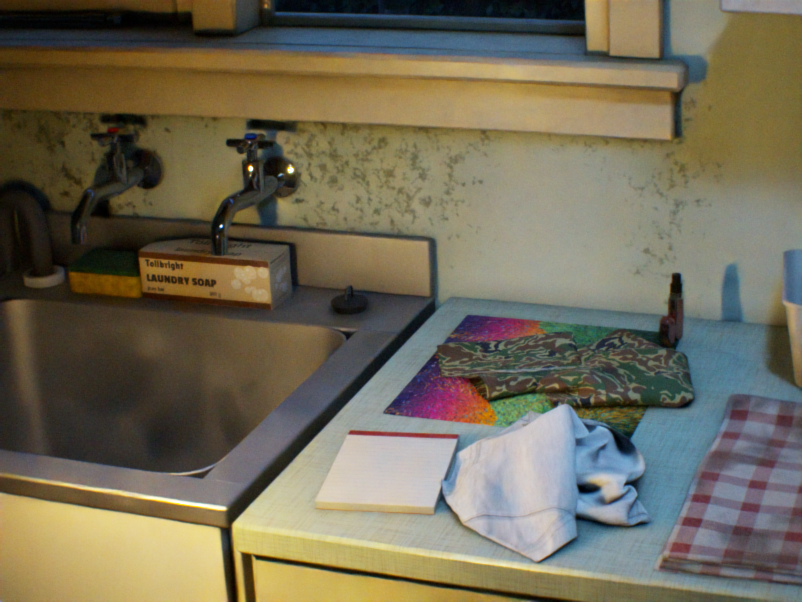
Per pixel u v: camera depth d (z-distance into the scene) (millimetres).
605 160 1820
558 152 1836
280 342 1888
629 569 1326
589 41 1779
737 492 1429
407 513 1434
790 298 1723
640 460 1475
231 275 1918
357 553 1394
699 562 1319
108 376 1986
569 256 1874
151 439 1992
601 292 1876
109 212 2066
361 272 1952
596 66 1747
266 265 1897
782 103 1729
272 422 1624
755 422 1558
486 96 1825
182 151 2000
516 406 1633
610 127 1788
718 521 1379
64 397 2018
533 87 1802
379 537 1395
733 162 1770
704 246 1814
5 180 2105
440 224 1915
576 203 1849
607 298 1876
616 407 1622
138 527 1506
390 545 1383
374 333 1836
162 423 1979
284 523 1425
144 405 1980
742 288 1816
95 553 1536
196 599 1512
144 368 1964
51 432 2041
